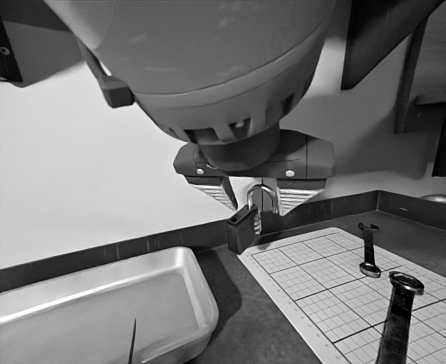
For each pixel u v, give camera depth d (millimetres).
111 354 200
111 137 324
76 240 336
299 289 272
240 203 427
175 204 380
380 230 417
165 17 57
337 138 482
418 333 221
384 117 517
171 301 251
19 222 308
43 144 299
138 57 68
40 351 212
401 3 367
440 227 416
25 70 280
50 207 316
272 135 133
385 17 386
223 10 57
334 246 362
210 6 55
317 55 89
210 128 98
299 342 212
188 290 265
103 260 314
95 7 58
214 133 100
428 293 267
